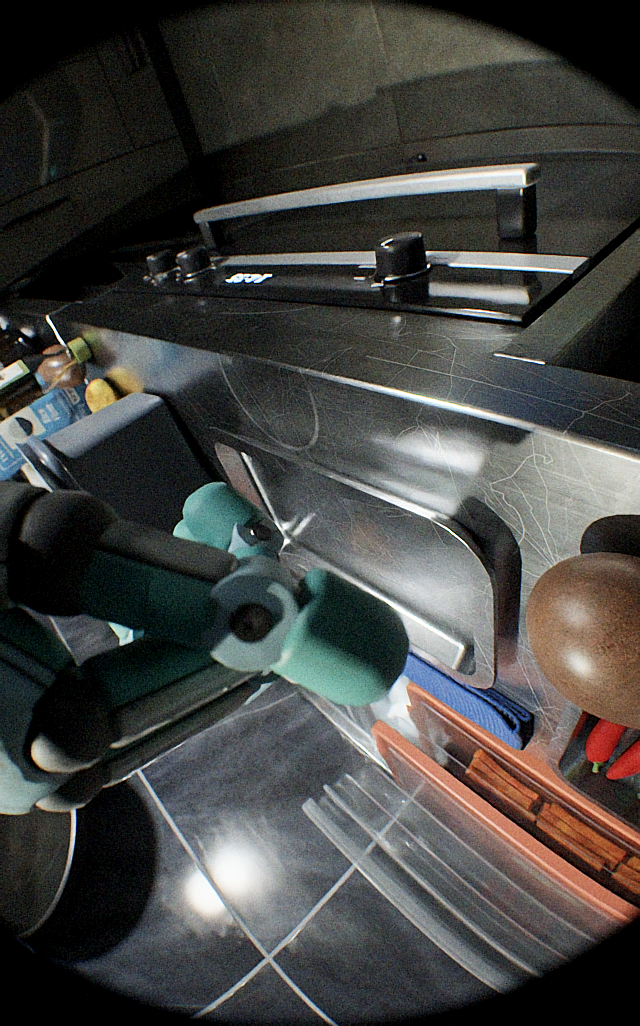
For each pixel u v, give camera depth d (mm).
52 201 1117
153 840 623
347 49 852
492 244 334
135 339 410
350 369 234
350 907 509
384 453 244
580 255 280
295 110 1056
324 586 91
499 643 285
